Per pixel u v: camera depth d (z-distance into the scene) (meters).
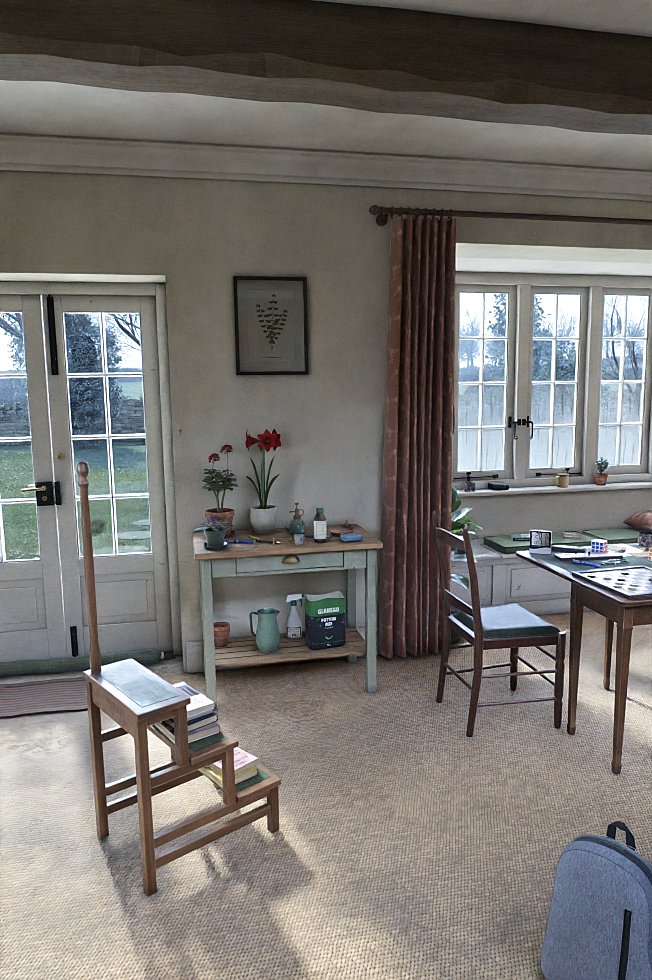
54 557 3.841
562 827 2.397
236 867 2.220
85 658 3.795
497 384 4.908
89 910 2.039
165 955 1.872
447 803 2.549
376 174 3.574
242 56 2.072
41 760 2.883
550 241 3.861
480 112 2.397
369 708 3.320
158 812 2.517
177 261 3.467
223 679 3.677
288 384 3.672
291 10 2.080
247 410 3.647
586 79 2.307
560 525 5.088
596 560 3.189
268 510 3.559
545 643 3.026
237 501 3.706
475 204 3.741
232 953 1.876
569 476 5.118
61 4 1.958
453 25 2.187
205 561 3.218
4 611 3.835
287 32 2.083
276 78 2.139
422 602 3.936
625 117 2.425
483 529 4.963
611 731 3.060
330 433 3.758
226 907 2.046
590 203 3.877
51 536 3.821
